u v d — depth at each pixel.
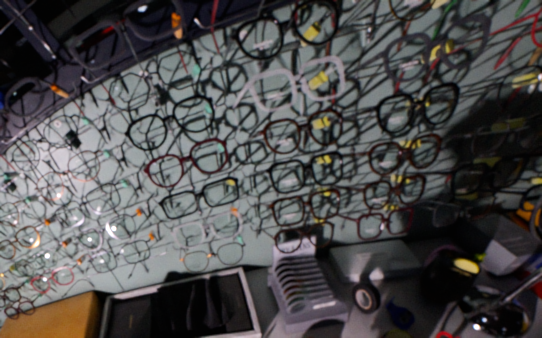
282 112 0.196
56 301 0.845
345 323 0.295
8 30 1.113
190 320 0.516
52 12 1.092
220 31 0.132
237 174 0.329
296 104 0.172
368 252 0.272
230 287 0.497
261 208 0.365
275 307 0.422
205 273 0.570
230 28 0.123
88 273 0.687
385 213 0.205
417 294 0.182
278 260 0.389
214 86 0.211
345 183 0.226
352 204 0.247
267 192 0.331
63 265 0.618
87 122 0.269
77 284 0.741
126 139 0.342
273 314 0.419
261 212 0.373
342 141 0.173
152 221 0.486
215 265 0.537
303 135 0.207
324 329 0.326
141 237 0.484
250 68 0.161
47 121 0.337
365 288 0.244
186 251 0.530
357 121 0.132
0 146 0.374
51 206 0.512
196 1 0.102
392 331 0.166
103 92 0.273
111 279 0.687
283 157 0.259
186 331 0.530
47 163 0.400
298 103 0.169
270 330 0.409
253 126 0.241
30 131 0.359
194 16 0.120
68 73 0.240
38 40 0.193
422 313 0.168
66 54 0.211
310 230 0.258
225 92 0.206
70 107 0.307
